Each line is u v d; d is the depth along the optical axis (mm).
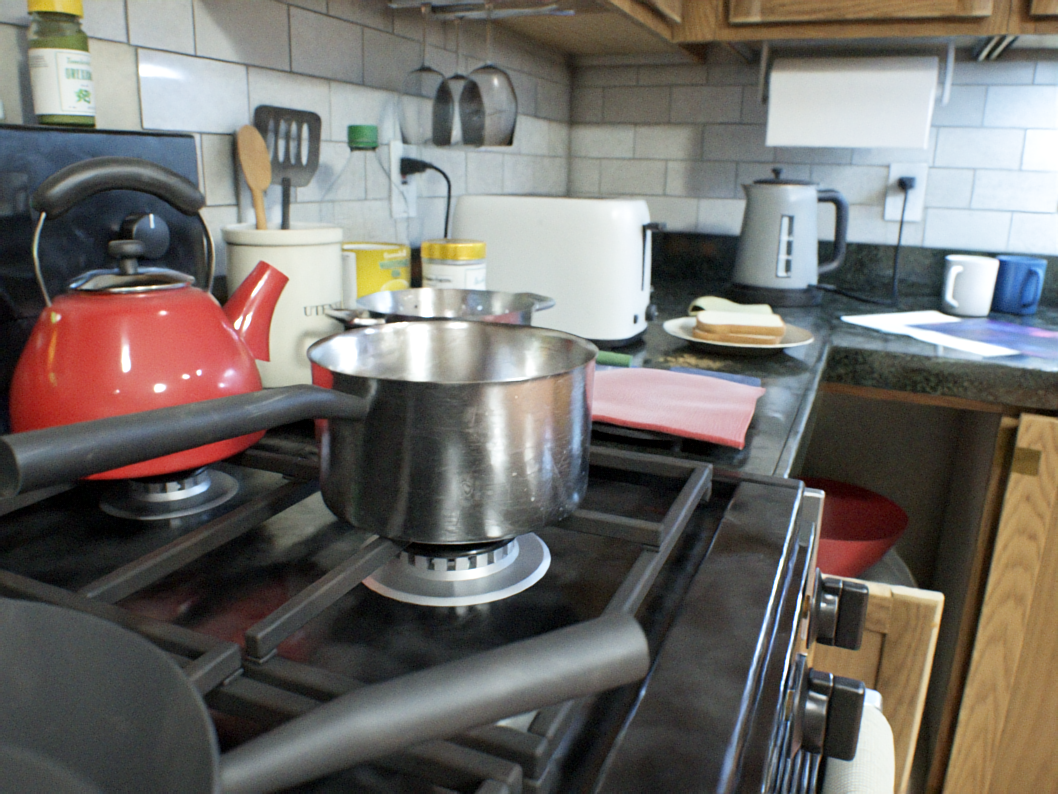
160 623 371
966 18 1242
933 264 1604
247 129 896
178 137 726
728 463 647
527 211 1032
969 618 1161
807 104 1446
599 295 1021
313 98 1016
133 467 499
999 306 1454
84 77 643
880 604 879
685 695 346
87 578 470
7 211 585
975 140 1530
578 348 506
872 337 1184
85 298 512
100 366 492
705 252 1780
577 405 439
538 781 298
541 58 1646
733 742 318
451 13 1134
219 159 885
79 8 635
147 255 691
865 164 1618
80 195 509
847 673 916
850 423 1741
